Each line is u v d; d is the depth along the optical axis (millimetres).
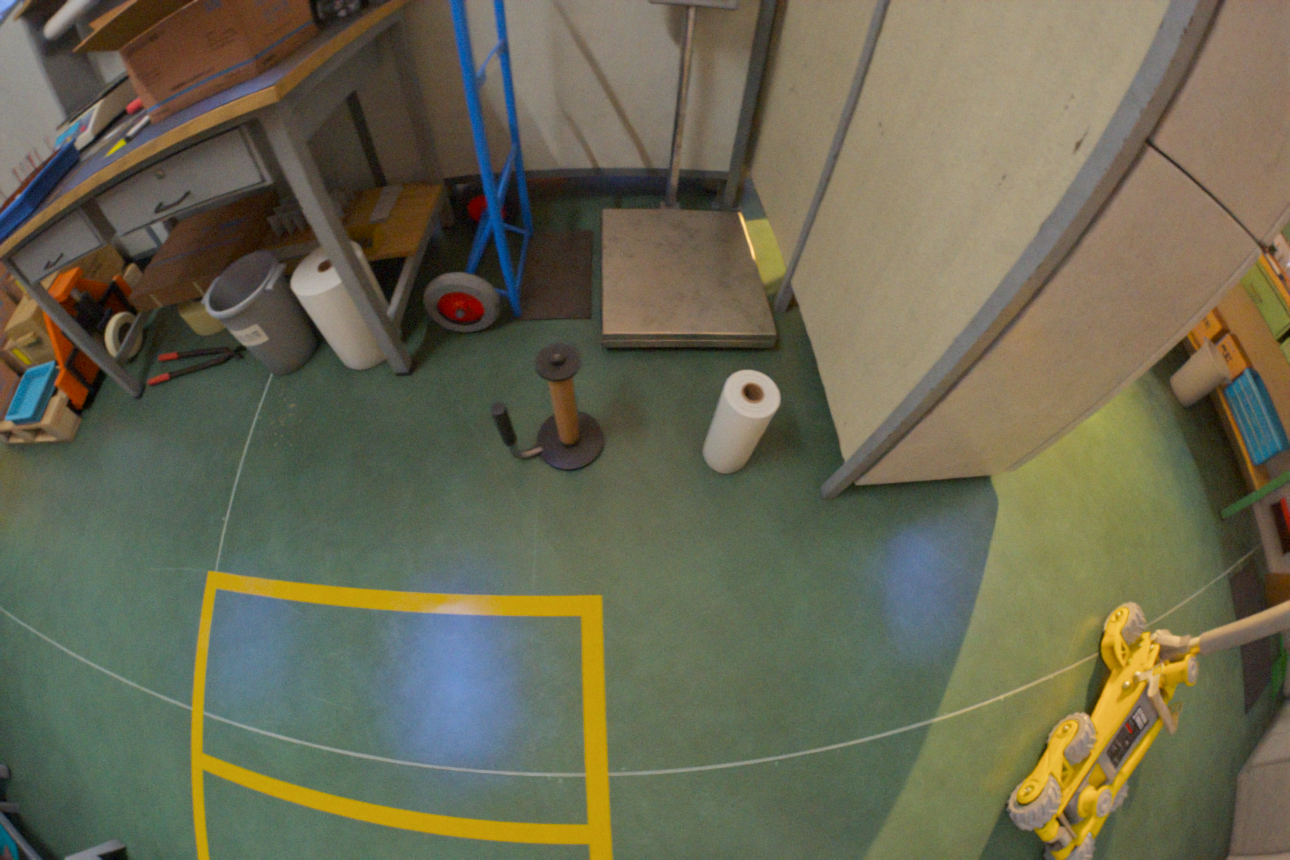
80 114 491
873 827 669
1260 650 676
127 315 1066
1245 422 1010
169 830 500
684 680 822
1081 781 570
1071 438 1128
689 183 1567
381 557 902
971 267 509
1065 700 759
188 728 648
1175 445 1152
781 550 951
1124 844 509
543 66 1029
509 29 920
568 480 1008
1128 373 594
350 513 942
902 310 686
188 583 814
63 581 727
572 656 836
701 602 896
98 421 1002
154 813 508
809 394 1143
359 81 790
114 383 1081
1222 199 233
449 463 1014
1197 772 540
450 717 762
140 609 756
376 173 1247
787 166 1099
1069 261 390
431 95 1055
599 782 723
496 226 948
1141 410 1219
